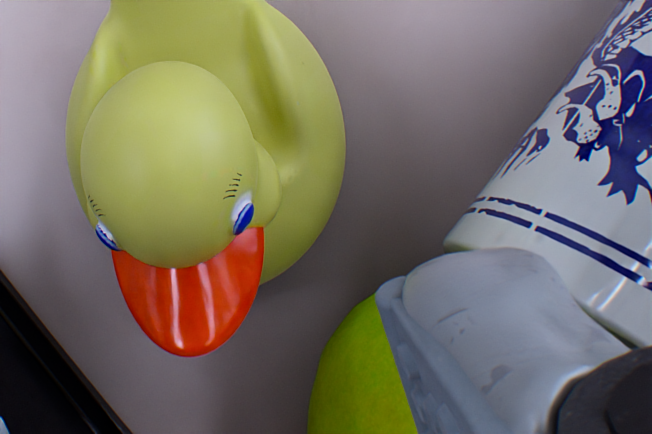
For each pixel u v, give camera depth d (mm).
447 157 182
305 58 154
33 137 201
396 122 186
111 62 156
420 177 181
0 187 199
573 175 109
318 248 181
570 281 97
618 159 104
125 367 181
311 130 149
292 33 157
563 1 187
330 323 176
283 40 151
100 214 111
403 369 55
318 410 135
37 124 202
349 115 189
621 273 92
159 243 107
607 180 103
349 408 126
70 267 190
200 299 116
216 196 106
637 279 90
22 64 208
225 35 157
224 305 117
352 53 193
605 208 100
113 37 158
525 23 187
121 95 111
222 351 178
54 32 208
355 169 185
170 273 118
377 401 121
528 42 186
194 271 118
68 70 205
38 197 196
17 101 205
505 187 123
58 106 202
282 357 175
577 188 106
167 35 156
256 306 180
